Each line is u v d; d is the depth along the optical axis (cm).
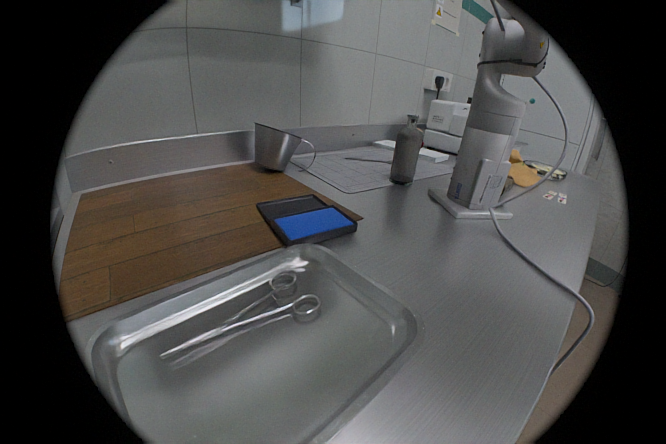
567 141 36.1
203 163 60.5
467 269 31.7
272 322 22.6
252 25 54.9
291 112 72.3
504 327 23.6
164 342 19.5
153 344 19.2
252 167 61.7
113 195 43.4
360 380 18.5
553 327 23.5
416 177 63.7
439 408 16.8
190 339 18.9
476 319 24.4
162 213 38.5
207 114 58.4
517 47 32.2
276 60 62.7
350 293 26.5
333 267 28.9
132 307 22.3
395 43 84.1
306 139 76.5
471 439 14.8
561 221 47.8
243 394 16.8
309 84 71.8
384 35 79.7
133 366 17.2
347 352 20.5
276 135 53.1
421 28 88.2
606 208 155.7
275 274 28.1
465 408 16.8
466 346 21.6
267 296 24.1
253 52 58.2
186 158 57.4
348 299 25.8
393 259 32.5
